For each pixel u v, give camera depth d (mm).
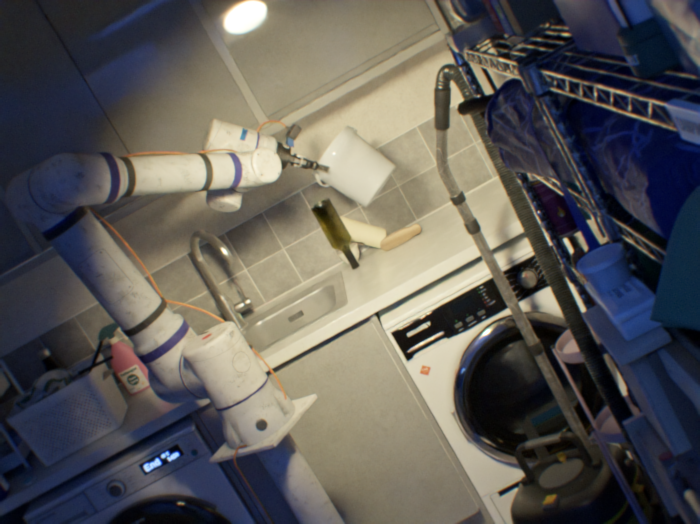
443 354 3434
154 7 3480
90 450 3532
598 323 1690
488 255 3154
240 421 2926
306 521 3035
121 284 2947
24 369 4101
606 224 1798
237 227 4017
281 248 4042
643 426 2192
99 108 3543
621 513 3009
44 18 3473
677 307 1335
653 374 1579
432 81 3938
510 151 2238
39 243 3632
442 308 3394
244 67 3534
